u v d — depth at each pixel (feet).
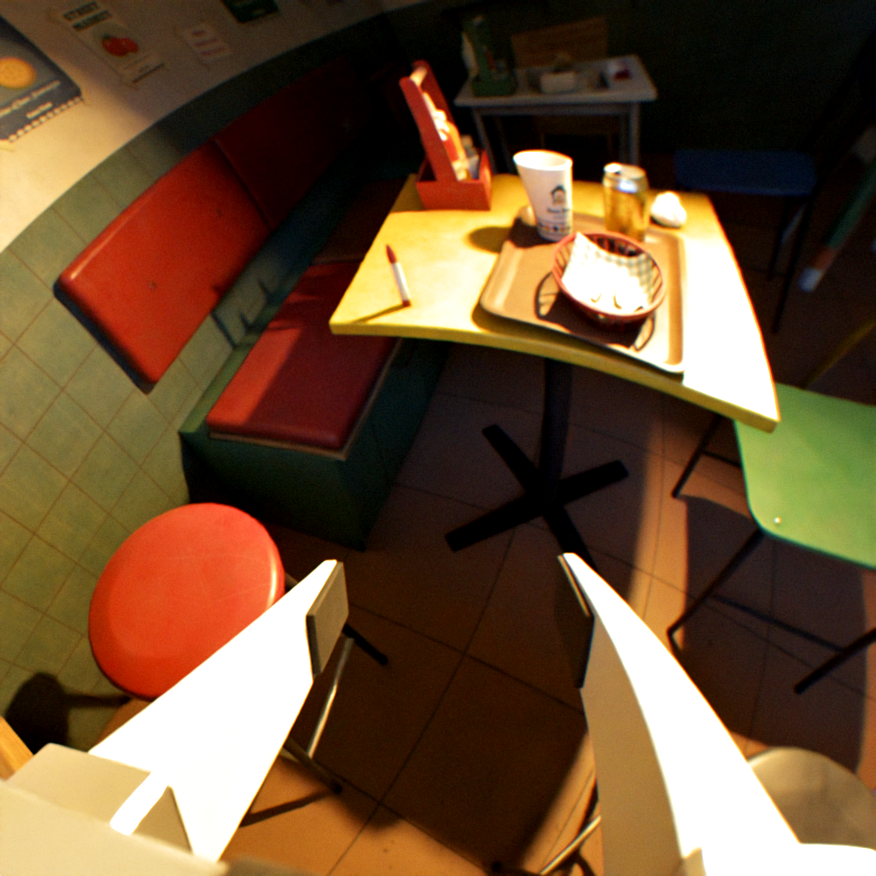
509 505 2.809
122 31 1.628
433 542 3.303
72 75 1.787
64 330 2.841
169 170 2.509
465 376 3.479
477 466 3.199
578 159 2.287
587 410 2.494
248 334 3.712
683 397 0.606
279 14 1.850
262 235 3.172
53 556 3.581
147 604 2.086
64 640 3.990
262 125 2.562
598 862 1.654
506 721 2.496
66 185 2.308
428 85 0.933
